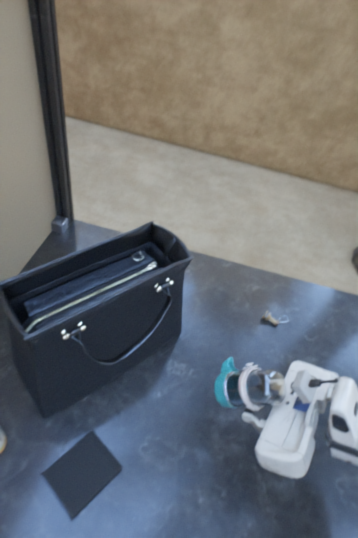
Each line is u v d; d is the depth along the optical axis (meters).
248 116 3.152
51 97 0.813
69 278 0.685
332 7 2.507
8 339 0.799
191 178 3.109
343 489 0.692
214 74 2.978
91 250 0.673
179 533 0.600
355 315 1.024
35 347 0.550
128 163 3.115
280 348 0.901
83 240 1.060
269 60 2.818
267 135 3.230
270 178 3.335
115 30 2.916
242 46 2.793
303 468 0.511
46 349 0.569
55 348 0.582
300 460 0.499
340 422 0.488
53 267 0.635
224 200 2.951
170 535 0.596
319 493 0.680
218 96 3.092
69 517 0.591
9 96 0.709
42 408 0.664
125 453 0.672
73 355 0.623
